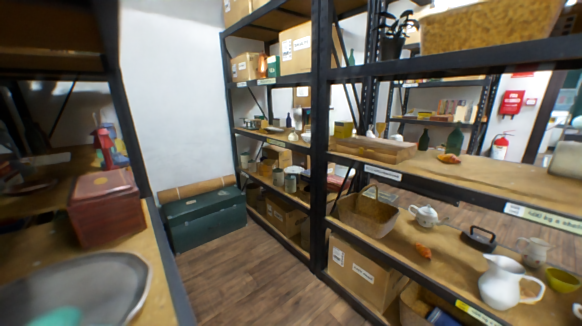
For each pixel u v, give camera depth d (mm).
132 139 713
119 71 653
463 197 816
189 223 2003
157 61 1980
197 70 2209
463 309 901
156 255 491
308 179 2110
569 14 759
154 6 1876
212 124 2436
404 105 3554
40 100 1588
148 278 399
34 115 1586
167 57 2021
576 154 840
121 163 1092
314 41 1229
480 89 2800
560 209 654
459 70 1146
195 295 1595
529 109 2500
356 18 3538
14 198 789
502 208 733
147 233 572
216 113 2436
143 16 1845
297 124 2228
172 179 2300
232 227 2321
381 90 3851
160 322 344
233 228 2332
